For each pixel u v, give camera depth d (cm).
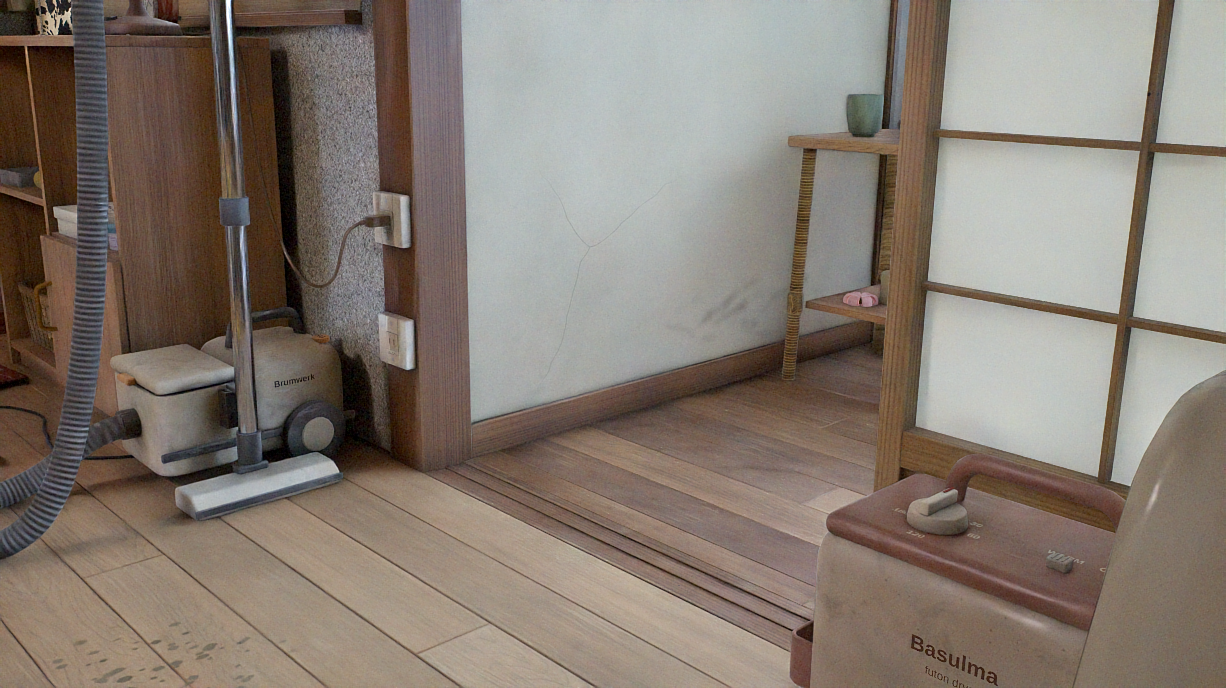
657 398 221.0
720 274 228.6
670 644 131.7
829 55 239.5
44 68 203.7
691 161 216.1
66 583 145.1
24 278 242.8
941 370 114.4
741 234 230.7
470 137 179.2
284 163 204.3
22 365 243.8
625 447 197.0
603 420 211.3
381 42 171.9
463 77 176.0
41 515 149.4
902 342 114.1
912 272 111.8
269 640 131.9
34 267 243.7
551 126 190.3
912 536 87.8
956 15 106.7
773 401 224.0
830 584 92.5
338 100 186.6
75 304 149.9
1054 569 82.2
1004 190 106.1
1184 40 92.3
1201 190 93.3
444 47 171.1
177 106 184.9
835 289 258.0
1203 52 91.4
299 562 151.7
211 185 191.4
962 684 84.5
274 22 191.6
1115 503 84.5
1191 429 19.4
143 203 184.1
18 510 167.7
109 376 193.1
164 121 183.9
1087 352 102.8
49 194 208.4
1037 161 103.3
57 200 209.6
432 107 171.7
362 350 194.8
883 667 89.8
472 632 133.9
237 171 161.7
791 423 210.8
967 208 109.3
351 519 165.7
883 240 252.5
